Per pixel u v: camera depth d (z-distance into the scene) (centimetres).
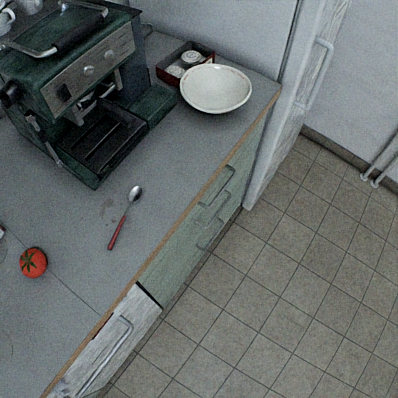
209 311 139.0
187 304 140.5
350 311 137.1
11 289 54.3
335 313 137.1
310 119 170.7
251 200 144.4
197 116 72.6
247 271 147.3
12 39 42.2
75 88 43.8
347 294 141.0
